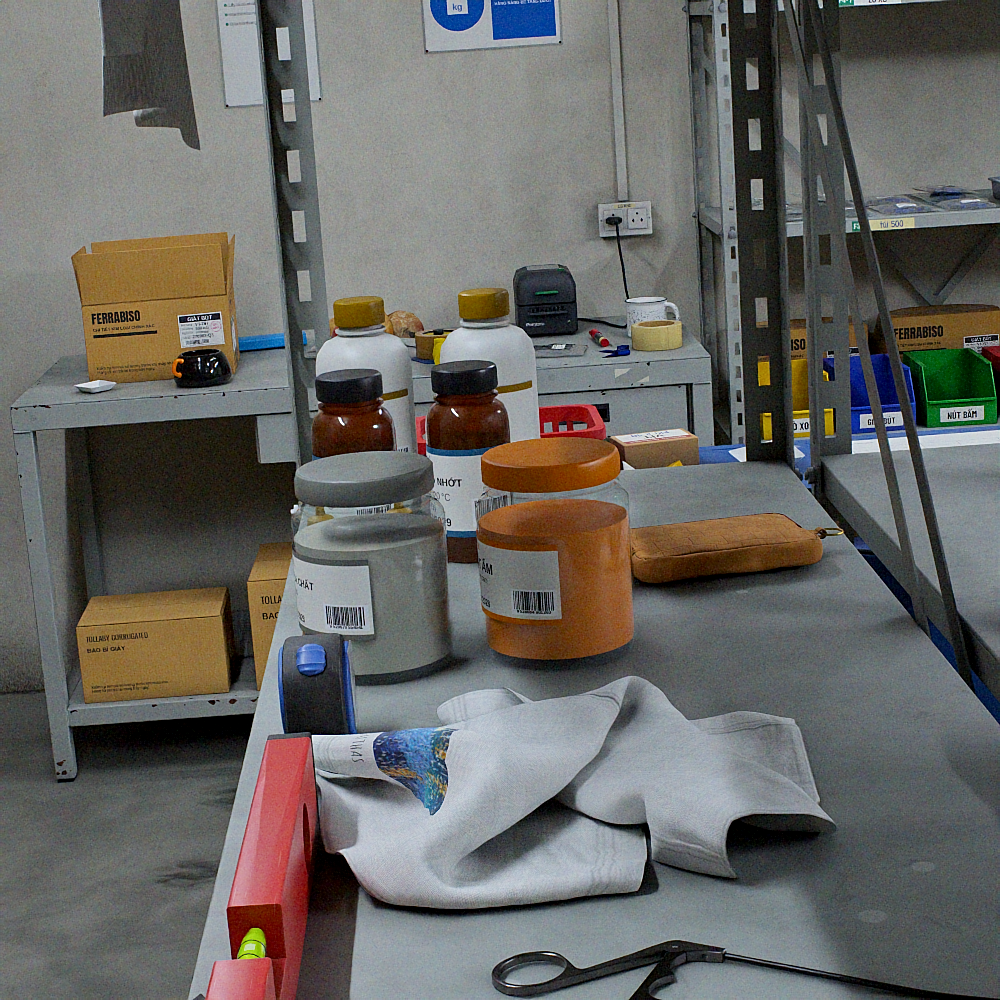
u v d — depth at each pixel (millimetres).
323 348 1602
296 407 1728
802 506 1582
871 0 4073
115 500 4737
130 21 924
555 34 4525
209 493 4741
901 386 1372
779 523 1441
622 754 1028
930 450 1742
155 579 4784
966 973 818
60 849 3866
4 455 4703
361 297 1614
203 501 4745
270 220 4600
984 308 4568
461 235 4623
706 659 1233
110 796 4121
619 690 1066
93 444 4705
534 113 4566
